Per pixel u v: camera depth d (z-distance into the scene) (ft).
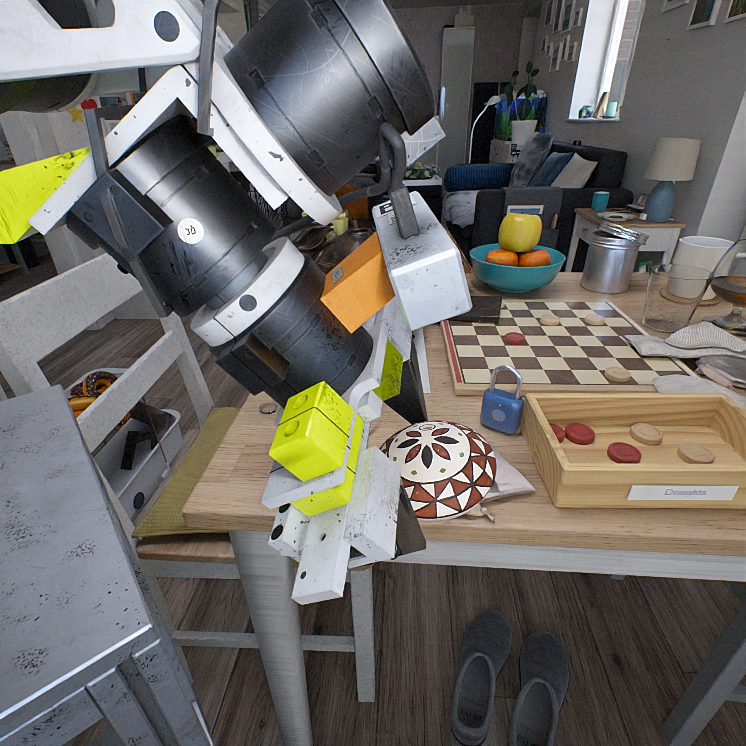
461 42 18.650
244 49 0.459
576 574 3.754
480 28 19.149
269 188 0.494
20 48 0.391
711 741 2.741
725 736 2.761
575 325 2.224
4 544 1.005
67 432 1.369
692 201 7.217
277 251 0.603
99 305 2.262
